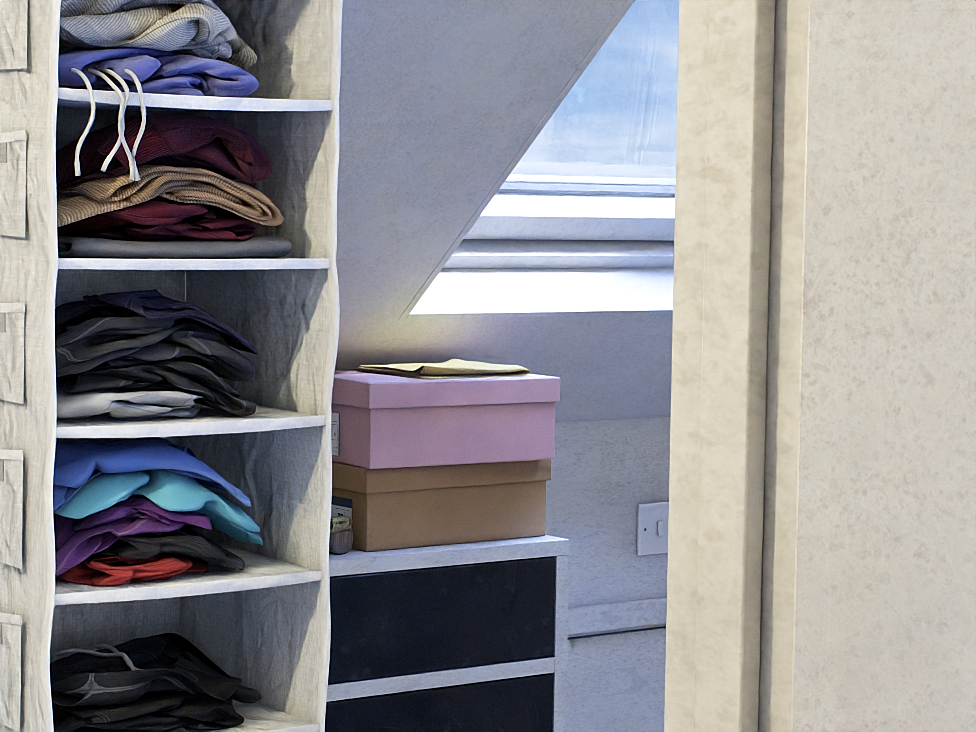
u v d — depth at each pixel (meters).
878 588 0.964
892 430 0.957
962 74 0.934
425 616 3.201
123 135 2.176
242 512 2.335
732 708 1.060
